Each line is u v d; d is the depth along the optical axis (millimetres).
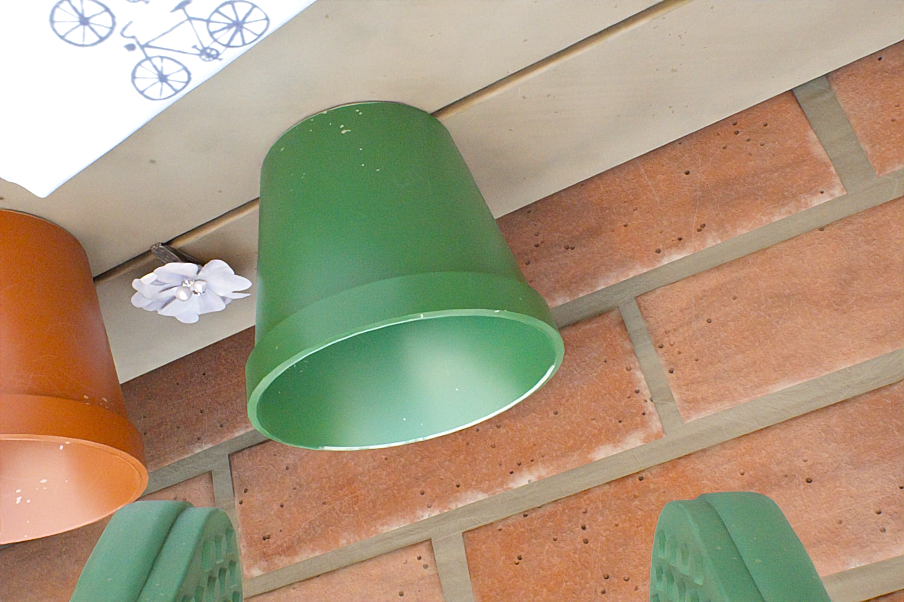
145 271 425
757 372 393
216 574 95
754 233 416
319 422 379
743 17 363
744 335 400
